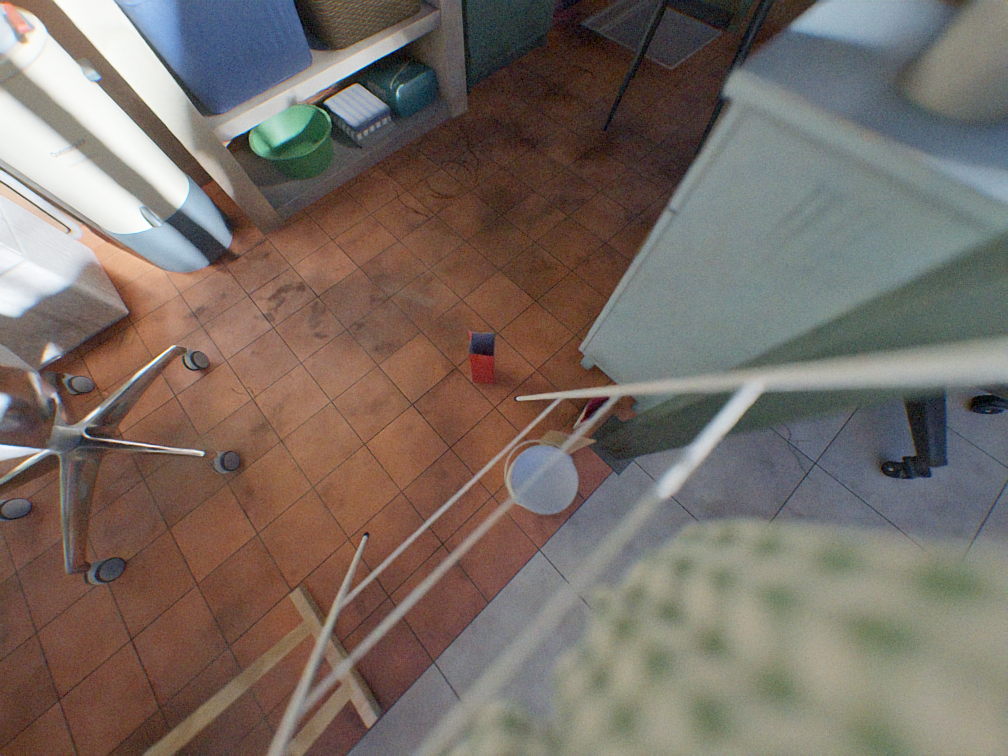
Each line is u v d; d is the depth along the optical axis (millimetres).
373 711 716
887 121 280
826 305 396
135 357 1073
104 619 819
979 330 217
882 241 323
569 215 1215
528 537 849
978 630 100
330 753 716
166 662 784
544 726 243
